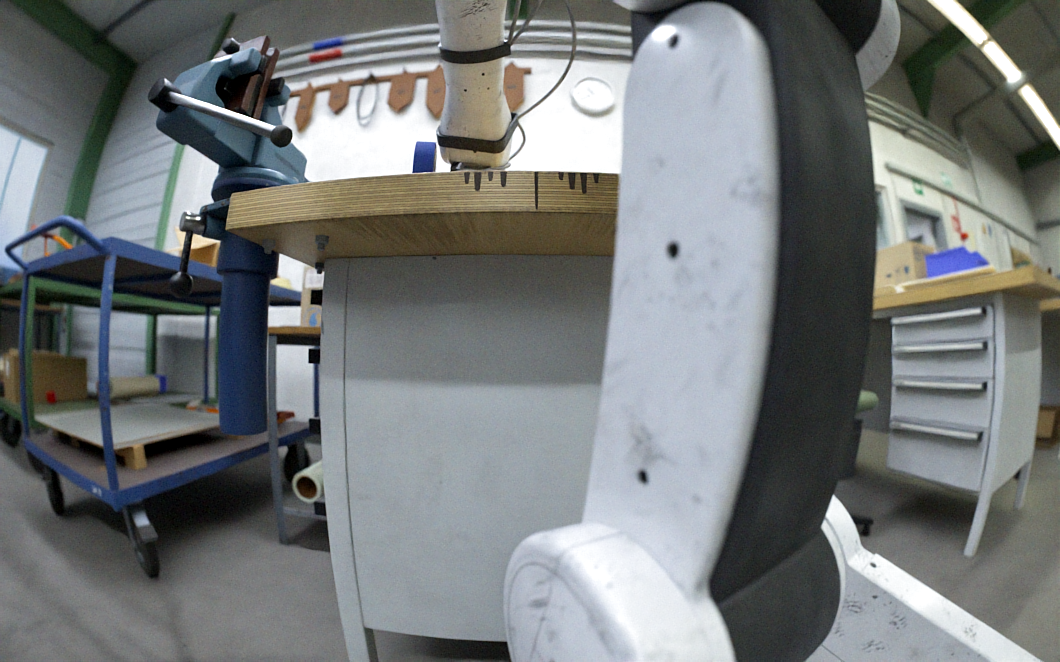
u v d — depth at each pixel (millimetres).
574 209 367
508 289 528
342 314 525
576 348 521
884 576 131
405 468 512
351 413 518
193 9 2357
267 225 373
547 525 503
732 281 122
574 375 518
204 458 976
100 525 727
